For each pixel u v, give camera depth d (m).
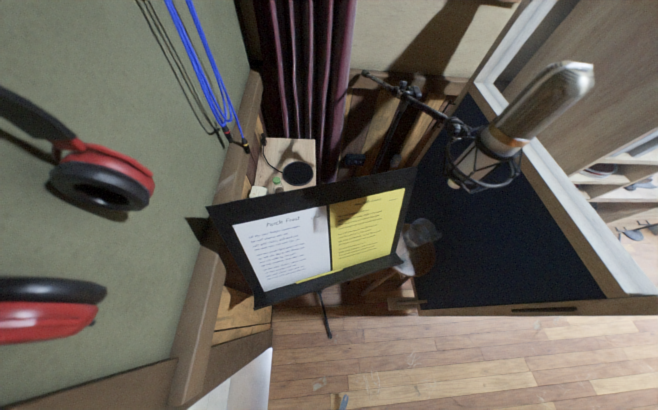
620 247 0.525
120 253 0.294
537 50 1.001
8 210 0.186
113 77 0.285
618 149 0.709
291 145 1.122
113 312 0.284
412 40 0.934
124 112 0.301
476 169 0.275
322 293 1.495
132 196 0.224
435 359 1.360
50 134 0.174
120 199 0.244
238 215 0.416
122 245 0.297
